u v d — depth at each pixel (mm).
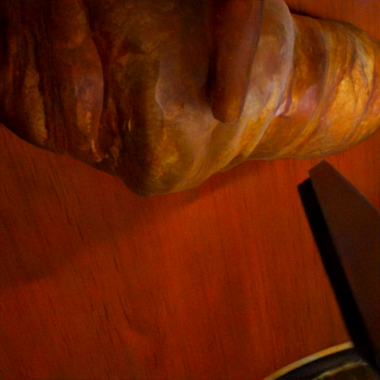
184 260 320
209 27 210
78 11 218
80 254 305
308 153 260
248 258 327
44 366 333
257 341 356
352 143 264
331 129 251
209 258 322
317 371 369
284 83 231
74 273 310
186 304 333
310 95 240
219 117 212
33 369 333
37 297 312
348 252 66
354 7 275
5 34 218
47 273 307
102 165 237
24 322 317
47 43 216
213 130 224
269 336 356
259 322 350
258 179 306
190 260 320
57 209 291
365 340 58
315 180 84
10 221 290
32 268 304
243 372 365
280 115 237
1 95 222
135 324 333
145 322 333
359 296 59
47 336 324
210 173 238
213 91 212
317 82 240
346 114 250
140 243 309
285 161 304
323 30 250
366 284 60
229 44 209
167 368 352
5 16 219
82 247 304
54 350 330
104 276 314
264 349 360
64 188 287
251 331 352
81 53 216
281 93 231
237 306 341
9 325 316
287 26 231
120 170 236
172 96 217
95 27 217
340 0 272
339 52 247
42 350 328
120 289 320
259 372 368
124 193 295
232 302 339
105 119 223
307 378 369
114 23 216
